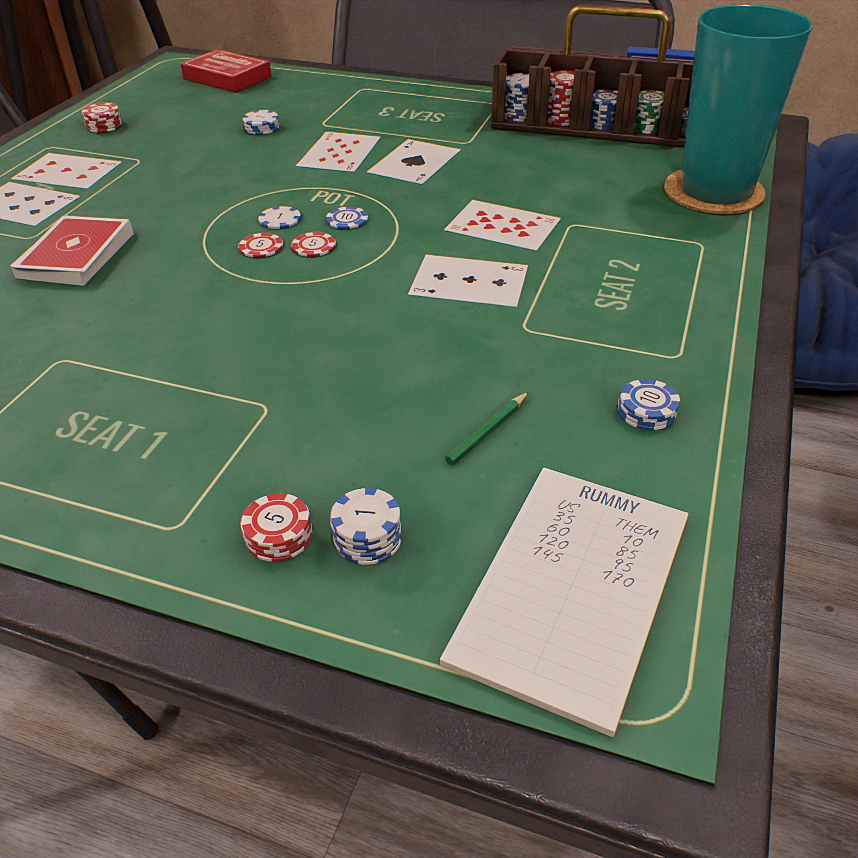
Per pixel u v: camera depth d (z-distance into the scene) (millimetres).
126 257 723
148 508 500
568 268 698
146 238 747
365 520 460
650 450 531
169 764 1116
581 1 1074
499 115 907
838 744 1123
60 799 1083
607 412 560
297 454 533
